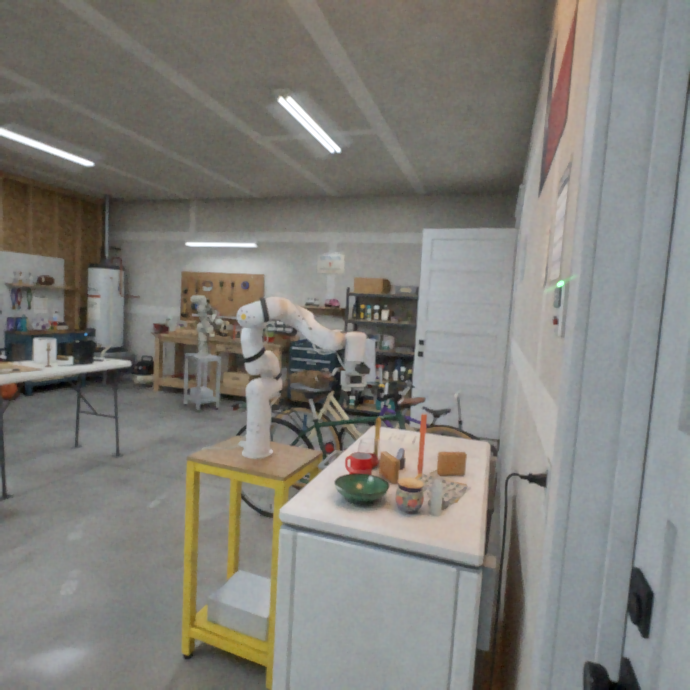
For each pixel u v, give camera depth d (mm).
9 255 6245
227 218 7012
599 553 727
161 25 2599
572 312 747
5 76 3342
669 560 594
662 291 667
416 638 1264
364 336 1655
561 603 750
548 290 1342
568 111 1225
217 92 3406
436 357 5481
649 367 679
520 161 4549
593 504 726
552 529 761
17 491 3282
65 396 6276
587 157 730
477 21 2402
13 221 6358
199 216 7170
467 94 3213
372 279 5927
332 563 1332
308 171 5312
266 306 1683
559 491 746
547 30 2444
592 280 710
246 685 1743
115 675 1754
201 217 7160
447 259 5378
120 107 3784
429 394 5551
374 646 1306
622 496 701
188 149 4766
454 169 4925
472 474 1751
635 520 697
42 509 3036
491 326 5237
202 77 3186
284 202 6690
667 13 648
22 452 4060
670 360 626
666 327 651
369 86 3178
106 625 2014
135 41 2779
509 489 2453
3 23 2669
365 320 5931
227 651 1906
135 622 2043
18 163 5684
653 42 661
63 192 6940
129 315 7737
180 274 7354
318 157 4784
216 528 2917
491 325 5236
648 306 674
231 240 7014
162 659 1844
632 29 669
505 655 1771
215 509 3178
